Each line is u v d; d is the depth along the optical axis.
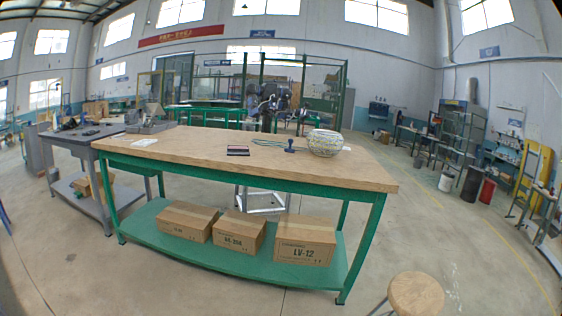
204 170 0.966
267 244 1.422
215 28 9.348
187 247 1.267
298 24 8.756
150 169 1.087
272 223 1.685
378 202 0.872
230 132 1.548
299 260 1.233
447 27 5.882
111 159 1.070
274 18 8.817
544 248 0.796
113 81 11.176
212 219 1.457
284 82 7.499
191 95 5.895
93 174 1.175
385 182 0.820
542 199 1.725
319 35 8.780
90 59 10.956
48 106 7.798
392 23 7.930
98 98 11.808
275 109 1.435
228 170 0.896
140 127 1.403
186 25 9.456
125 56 10.496
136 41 10.082
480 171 2.408
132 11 9.401
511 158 3.291
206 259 1.194
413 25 7.592
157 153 0.936
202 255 1.223
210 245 1.331
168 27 9.593
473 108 4.624
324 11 8.225
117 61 10.684
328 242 1.177
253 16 8.914
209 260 1.191
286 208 1.988
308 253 1.209
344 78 5.105
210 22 9.269
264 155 1.034
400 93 8.914
